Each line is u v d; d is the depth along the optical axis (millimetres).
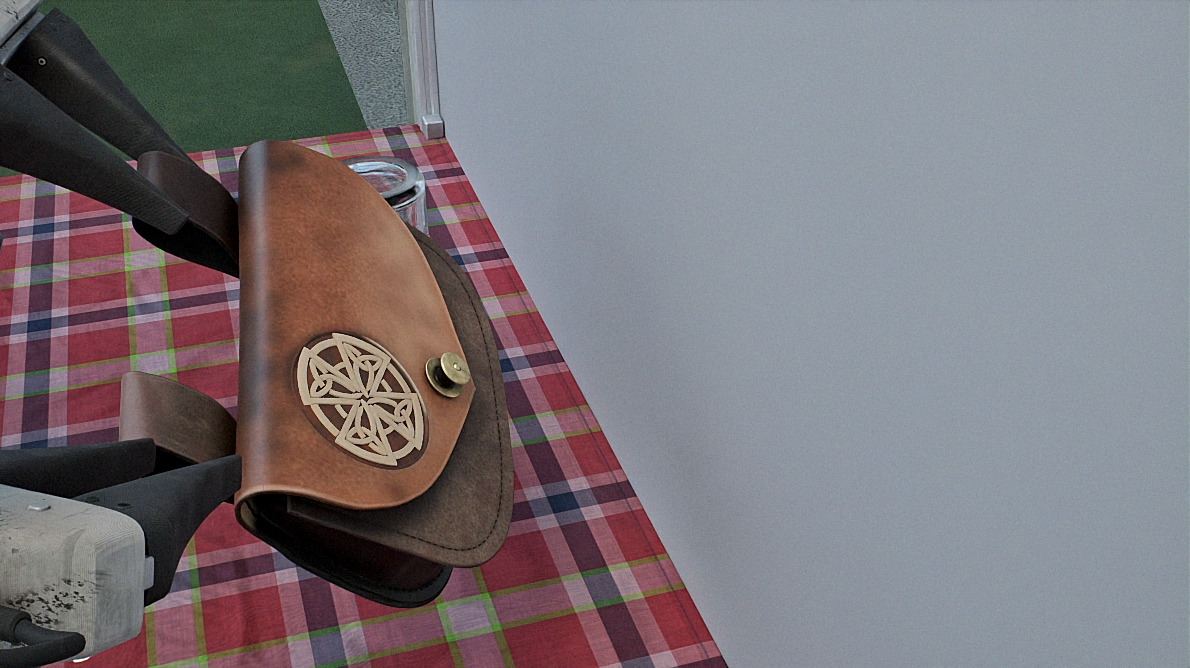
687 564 790
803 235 557
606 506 862
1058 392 402
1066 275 388
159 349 1012
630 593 797
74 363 996
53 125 588
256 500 587
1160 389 357
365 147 1305
